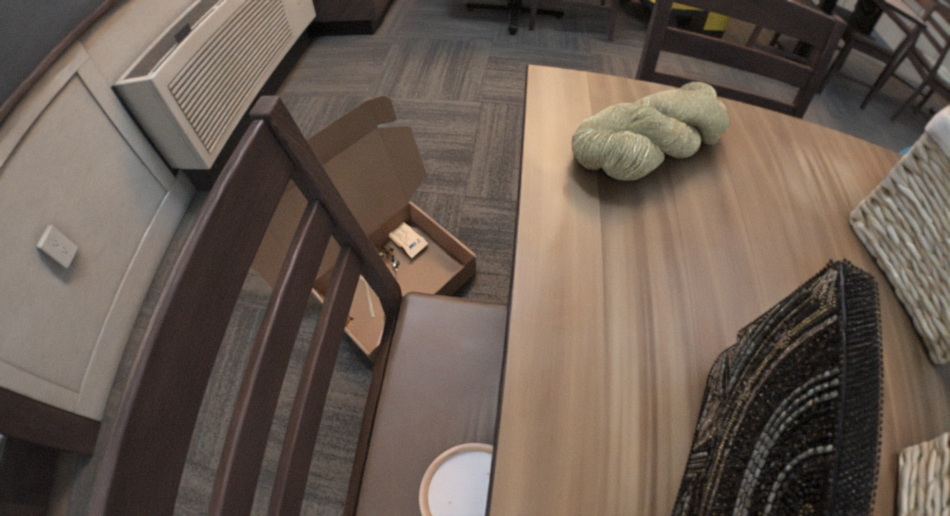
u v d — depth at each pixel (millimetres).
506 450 297
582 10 2077
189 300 266
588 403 314
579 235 396
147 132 1099
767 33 2138
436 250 1261
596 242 392
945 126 232
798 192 431
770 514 149
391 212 1195
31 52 597
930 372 296
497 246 1269
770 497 154
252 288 1198
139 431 211
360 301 1175
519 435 303
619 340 341
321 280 1122
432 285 1200
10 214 632
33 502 707
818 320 178
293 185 924
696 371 324
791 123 502
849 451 124
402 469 533
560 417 309
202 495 873
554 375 327
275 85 1681
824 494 121
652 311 354
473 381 600
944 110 232
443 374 605
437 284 1202
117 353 1041
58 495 796
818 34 566
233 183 308
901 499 222
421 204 1354
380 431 561
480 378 602
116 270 1043
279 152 366
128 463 197
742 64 665
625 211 411
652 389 318
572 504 274
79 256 885
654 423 303
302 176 410
